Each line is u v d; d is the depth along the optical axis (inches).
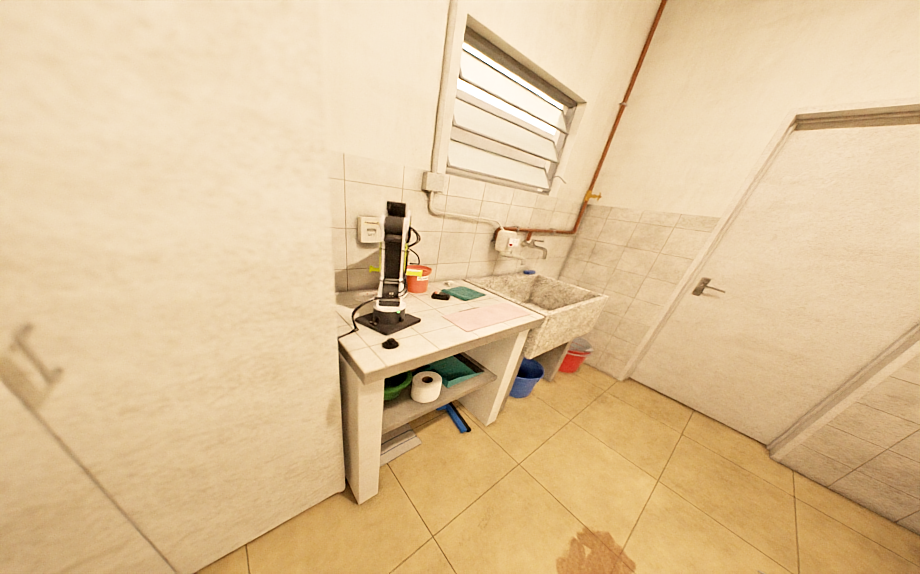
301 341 23.20
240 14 12.96
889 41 38.59
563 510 41.15
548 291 68.42
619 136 65.28
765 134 48.58
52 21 10.33
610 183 68.72
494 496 41.79
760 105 48.36
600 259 74.20
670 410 67.22
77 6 10.49
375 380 25.54
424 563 33.09
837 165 46.20
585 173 66.16
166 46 12.13
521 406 61.62
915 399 42.60
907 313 44.04
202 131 14.00
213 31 12.72
